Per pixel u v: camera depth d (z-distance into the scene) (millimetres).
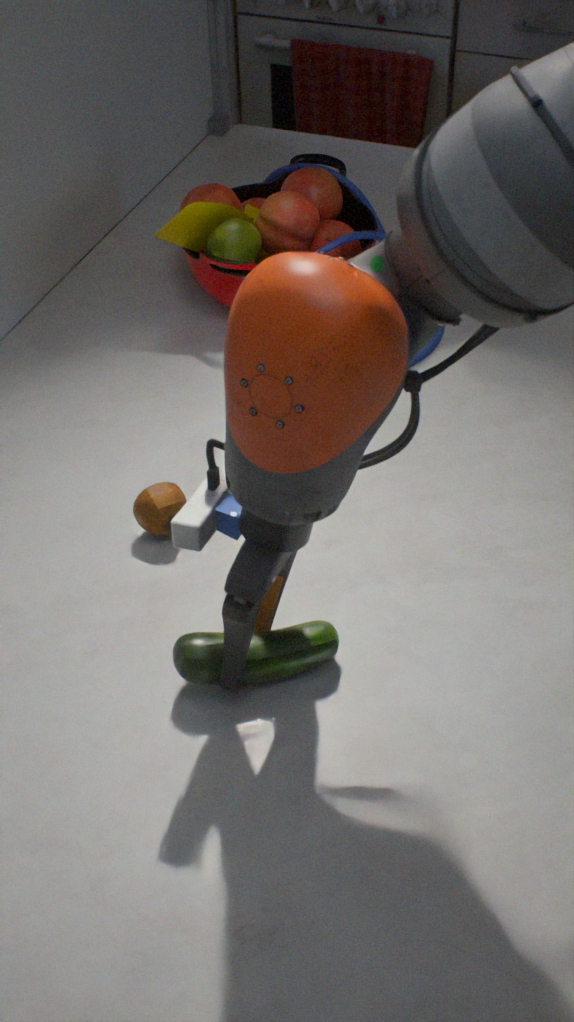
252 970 787
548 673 980
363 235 1362
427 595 1054
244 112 2903
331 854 854
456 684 974
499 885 831
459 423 1247
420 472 1186
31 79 1322
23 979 785
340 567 1084
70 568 1092
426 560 1088
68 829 876
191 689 977
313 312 710
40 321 1424
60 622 1039
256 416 763
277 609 1045
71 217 1487
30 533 1130
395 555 1094
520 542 1103
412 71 2604
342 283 716
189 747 932
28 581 1080
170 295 1463
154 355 1361
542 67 615
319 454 774
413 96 2643
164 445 1230
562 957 788
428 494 1160
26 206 1378
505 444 1217
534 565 1079
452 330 1386
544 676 978
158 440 1237
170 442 1234
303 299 711
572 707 952
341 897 827
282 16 2691
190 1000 772
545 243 611
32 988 780
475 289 643
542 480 1172
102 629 1032
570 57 609
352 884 835
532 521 1125
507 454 1205
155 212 1636
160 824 877
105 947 802
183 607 1050
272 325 720
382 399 765
